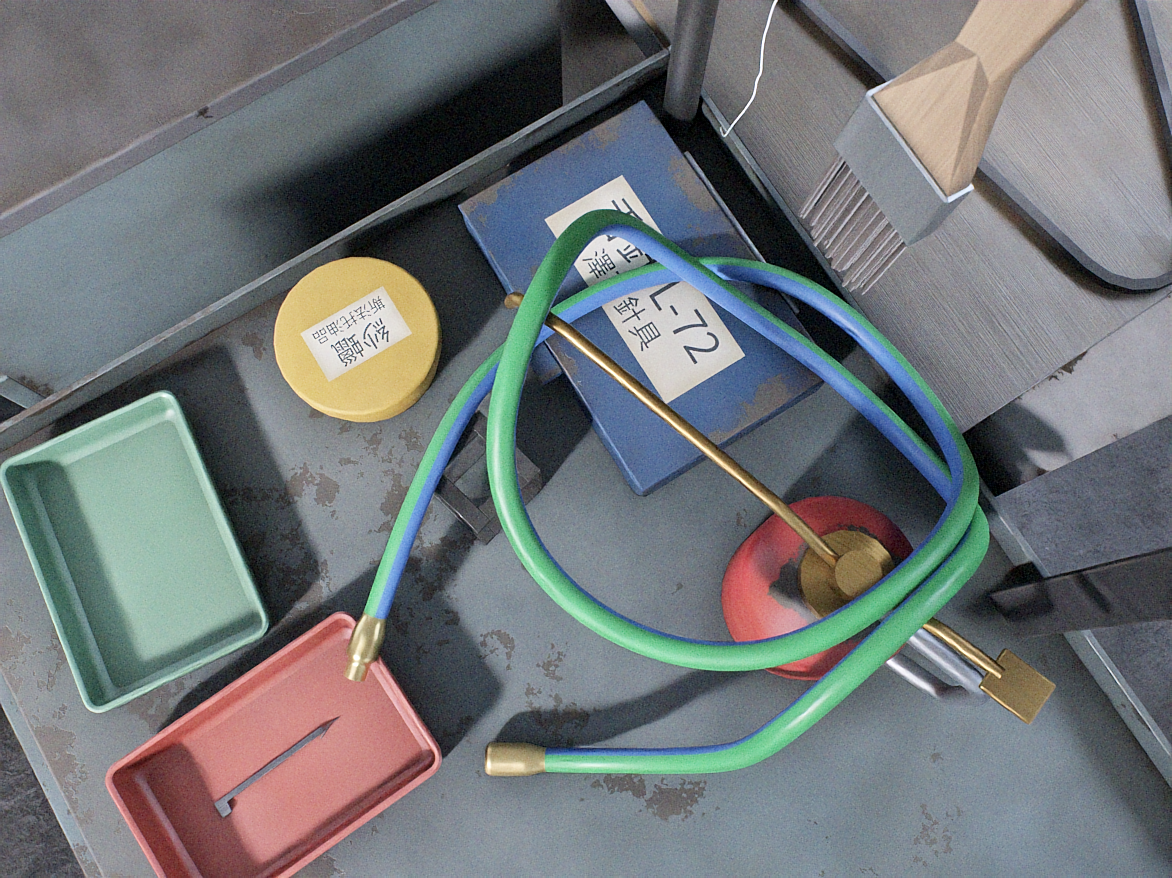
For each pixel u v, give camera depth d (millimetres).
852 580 440
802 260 588
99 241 689
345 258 560
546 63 801
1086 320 611
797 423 575
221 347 584
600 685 547
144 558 558
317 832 529
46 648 551
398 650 550
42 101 615
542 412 576
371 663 517
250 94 628
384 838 532
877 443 572
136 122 612
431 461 512
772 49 647
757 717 543
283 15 626
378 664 526
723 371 554
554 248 435
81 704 545
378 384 545
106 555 558
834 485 568
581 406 566
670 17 651
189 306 822
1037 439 505
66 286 711
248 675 525
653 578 558
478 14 701
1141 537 1414
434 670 548
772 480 568
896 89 291
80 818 534
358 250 596
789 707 435
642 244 504
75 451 567
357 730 539
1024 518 1420
